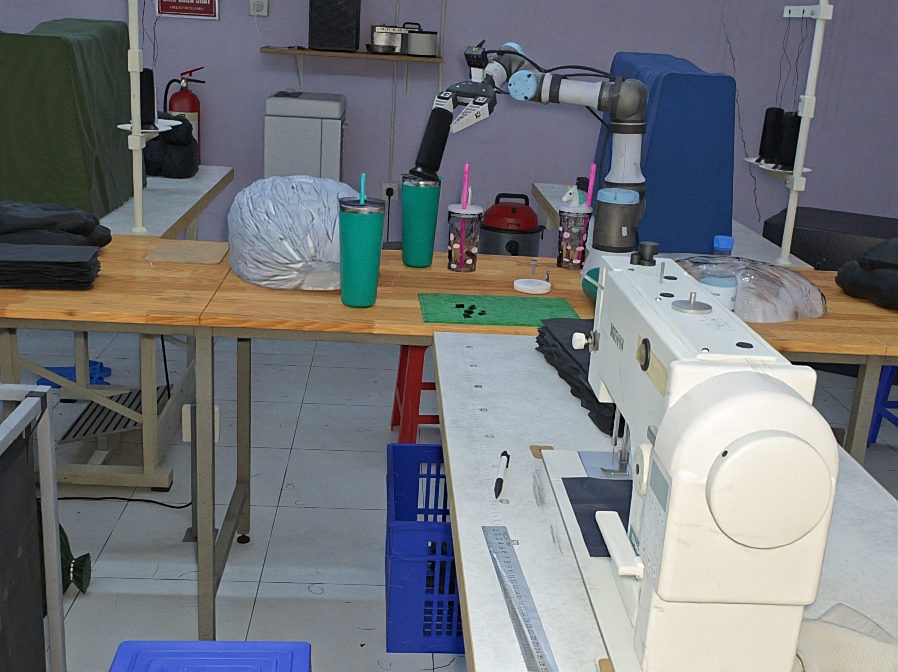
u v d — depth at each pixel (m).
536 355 1.782
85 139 2.549
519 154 5.285
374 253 1.970
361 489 2.998
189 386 3.375
